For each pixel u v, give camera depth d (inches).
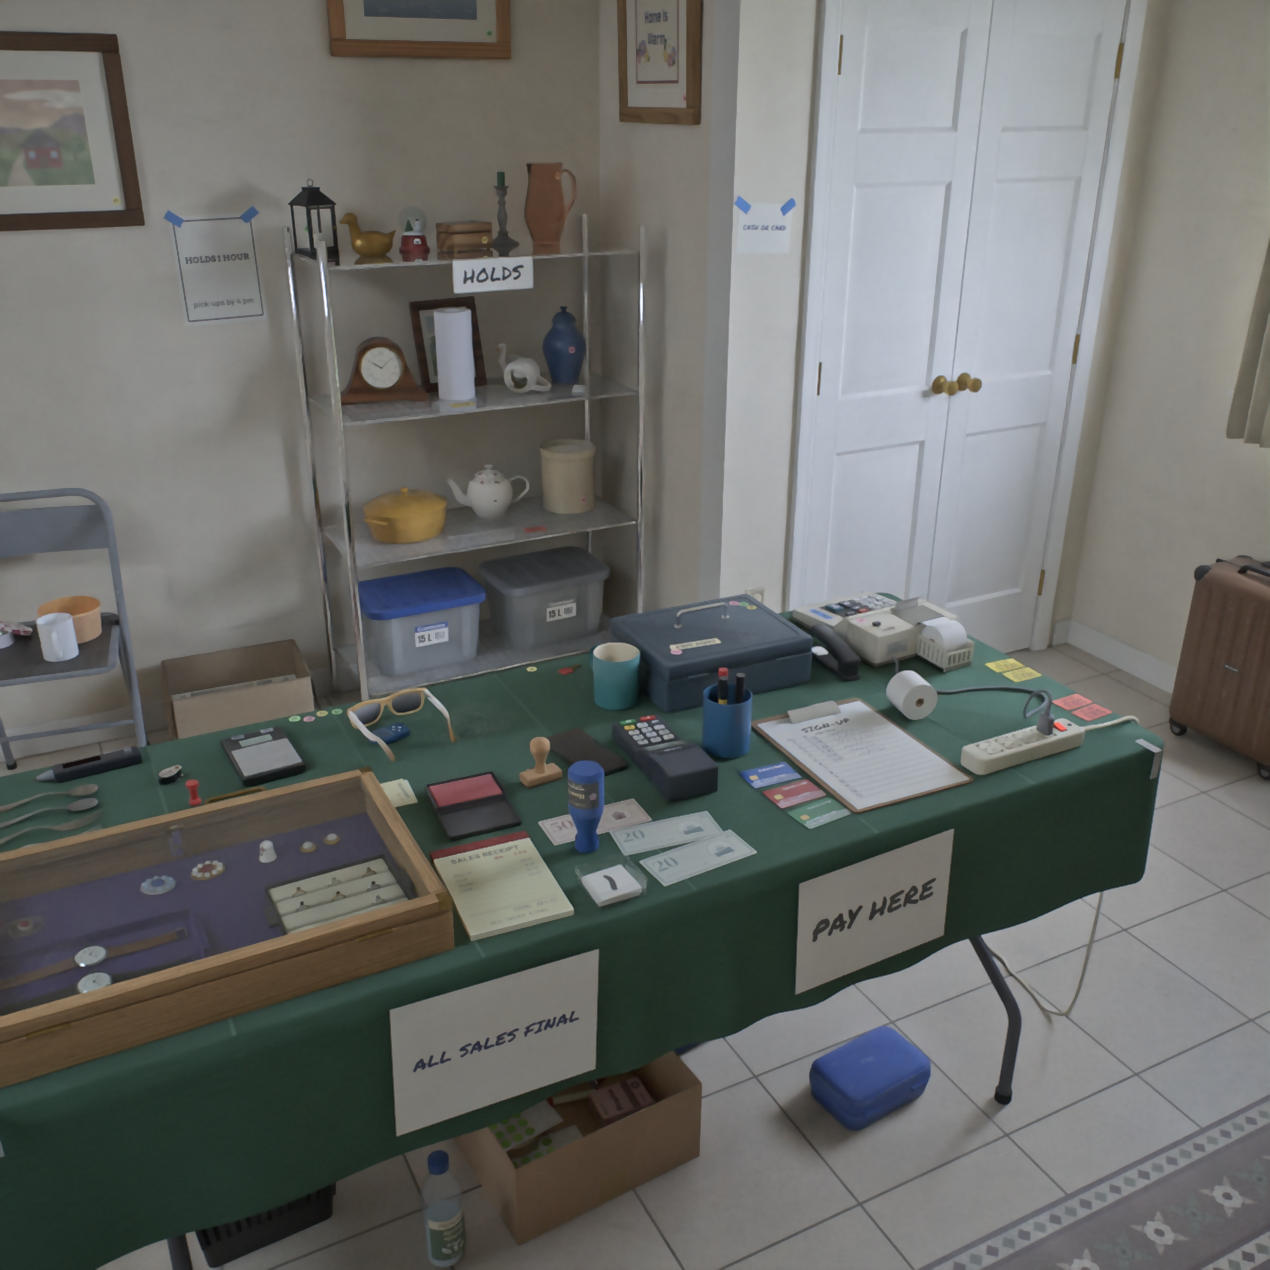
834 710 83.05
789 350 128.08
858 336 131.70
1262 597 127.25
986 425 144.85
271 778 74.72
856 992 100.78
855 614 95.13
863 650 90.61
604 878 64.89
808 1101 89.84
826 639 89.58
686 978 66.77
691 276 128.47
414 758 77.63
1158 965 104.03
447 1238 75.75
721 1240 78.91
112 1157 53.97
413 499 136.36
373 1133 60.45
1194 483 143.21
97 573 132.93
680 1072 84.76
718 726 76.85
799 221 122.99
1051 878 78.76
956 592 152.95
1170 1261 77.31
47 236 119.17
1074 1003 94.79
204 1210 57.14
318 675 148.87
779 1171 83.99
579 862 67.17
